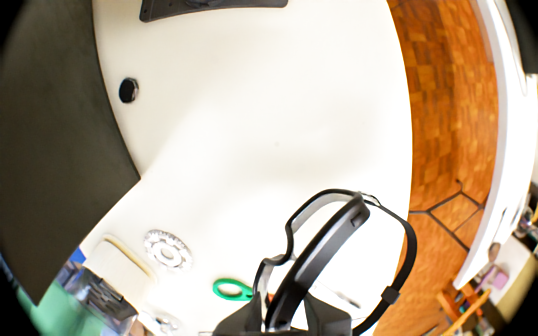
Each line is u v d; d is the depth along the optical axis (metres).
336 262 0.310
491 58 0.769
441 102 0.955
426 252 1.306
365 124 0.248
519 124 0.252
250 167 0.259
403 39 0.856
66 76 0.116
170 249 0.284
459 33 0.804
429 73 0.906
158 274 0.315
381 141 0.255
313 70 0.229
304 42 0.220
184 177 0.260
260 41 0.218
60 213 0.079
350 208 0.153
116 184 0.179
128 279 0.249
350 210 0.153
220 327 0.094
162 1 0.185
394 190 0.277
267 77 0.231
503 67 0.215
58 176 0.089
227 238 0.288
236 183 0.264
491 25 0.192
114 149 0.200
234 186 0.265
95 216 0.121
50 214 0.067
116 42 0.203
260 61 0.225
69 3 0.098
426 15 0.795
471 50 0.832
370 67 0.228
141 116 0.236
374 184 0.272
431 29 0.822
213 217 0.278
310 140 0.252
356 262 0.314
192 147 0.250
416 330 2.110
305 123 0.246
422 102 0.956
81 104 0.144
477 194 1.188
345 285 0.332
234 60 0.224
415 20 0.814
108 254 0.250
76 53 0.136
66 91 0.116
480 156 1.076
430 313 1.892
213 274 0.311
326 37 0.218
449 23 0.791
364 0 0.201
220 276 0.312
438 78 0.912
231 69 0.227
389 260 0.321
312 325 0.112
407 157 0.263
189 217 0.277
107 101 0.214
